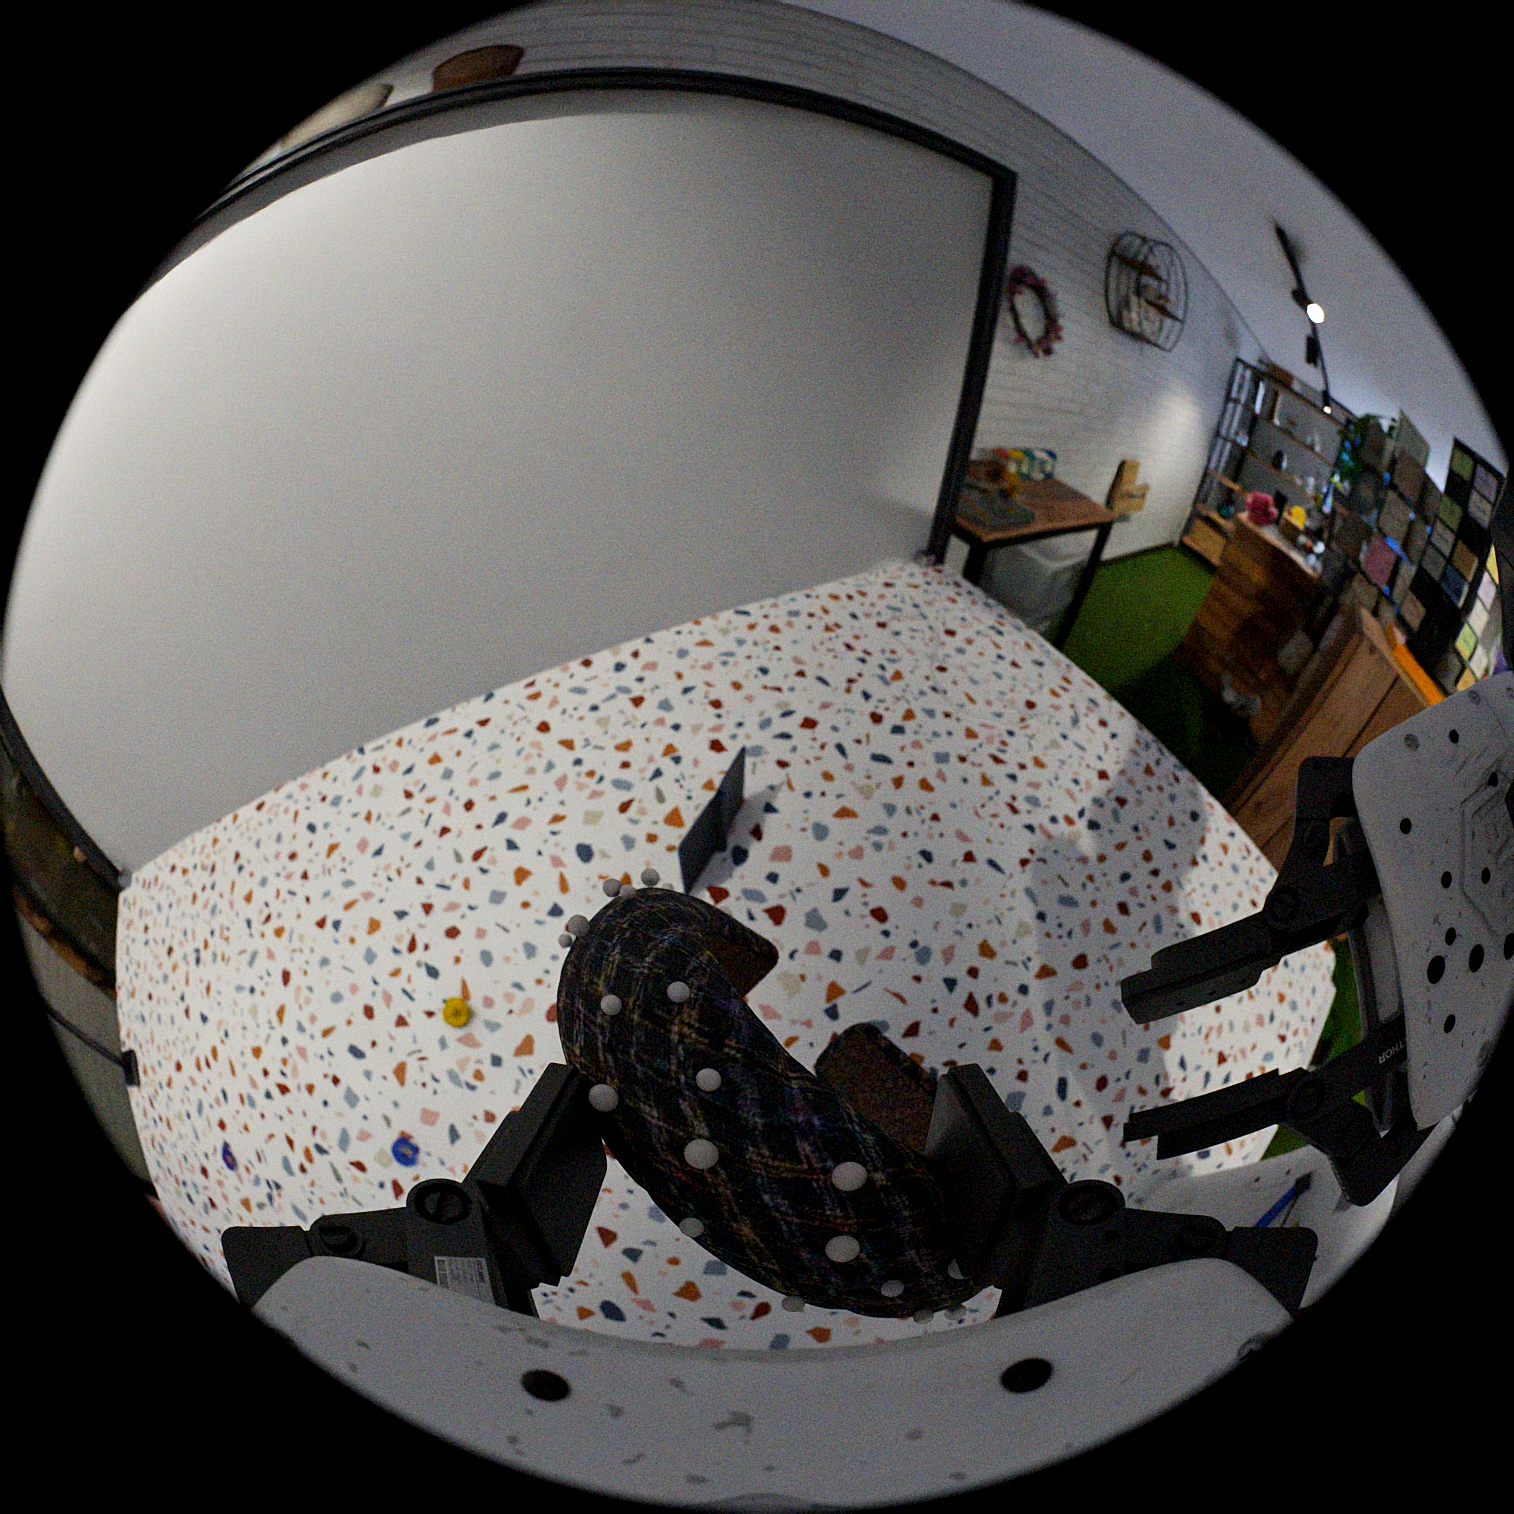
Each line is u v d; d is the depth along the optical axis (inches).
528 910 19.77
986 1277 1.98
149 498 7.97
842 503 32.56
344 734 23.16
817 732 27.38
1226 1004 17.21
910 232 19.63
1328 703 24.23
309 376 11.28
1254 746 71.55
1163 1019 17.24
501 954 18.32
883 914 21.00
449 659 24.92
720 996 4.05
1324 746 25.28
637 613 30.22
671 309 18.67
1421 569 15.81
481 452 19.00
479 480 19.86
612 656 30.27
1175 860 23.01
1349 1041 17.53
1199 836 24.09
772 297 20.32
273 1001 14.01
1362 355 31.33
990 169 15.80
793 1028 17.67
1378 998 2.04
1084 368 65.12
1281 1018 15.95
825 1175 2.78
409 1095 13.51
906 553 39.03
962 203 18.61
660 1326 8.99
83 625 6.86
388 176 6.31
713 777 25.07
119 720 11.06
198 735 16.11
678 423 23.39
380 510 17.70
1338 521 52.95
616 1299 9.60
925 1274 2.41
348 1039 14.24
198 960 13.42
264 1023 13.10
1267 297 46.27
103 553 6.65
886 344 25.22
